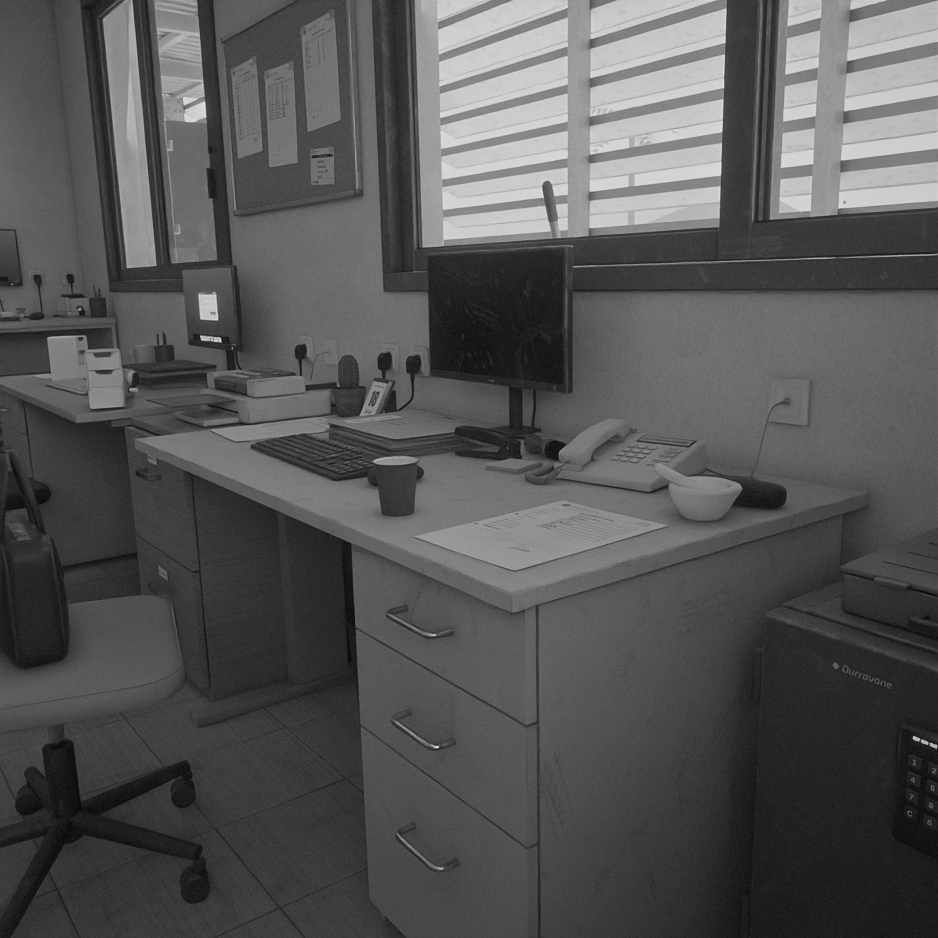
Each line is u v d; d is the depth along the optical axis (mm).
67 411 2646
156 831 1853
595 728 1181
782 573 1380
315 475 1699
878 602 1109
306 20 2717
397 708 1363
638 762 1245
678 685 1271
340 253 2781
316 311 2959
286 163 2946
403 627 1314
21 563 1468
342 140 2650
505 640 1117
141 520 2616
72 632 1659
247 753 2150
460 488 1567
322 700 2412
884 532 1489
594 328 1955
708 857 1380
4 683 1464
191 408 2762
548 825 1157
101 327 4697
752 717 1392
